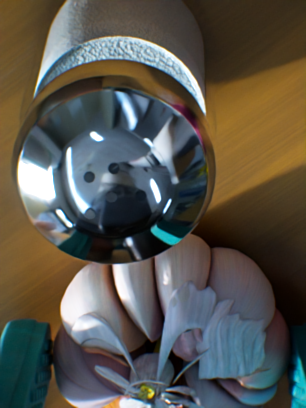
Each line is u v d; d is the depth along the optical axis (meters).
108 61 0.166
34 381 0.230
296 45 0.237
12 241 0.257
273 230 0.256
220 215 0.254
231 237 0.256
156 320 0.235
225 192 0.251
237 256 0.243
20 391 0.221
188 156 0.159
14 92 0.241
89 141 0.154
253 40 0.236
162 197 0.158
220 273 0.237
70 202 0.157
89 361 0.242
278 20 0.234
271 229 0.255
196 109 0.164
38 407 0.235
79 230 0.160
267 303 0.239
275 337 0.245
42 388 0.239
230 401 0.247
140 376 0.234
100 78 0.158
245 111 0.243
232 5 0.233
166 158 0.156
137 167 0.155
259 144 0.246
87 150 0.154
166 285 0.231
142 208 0.158
